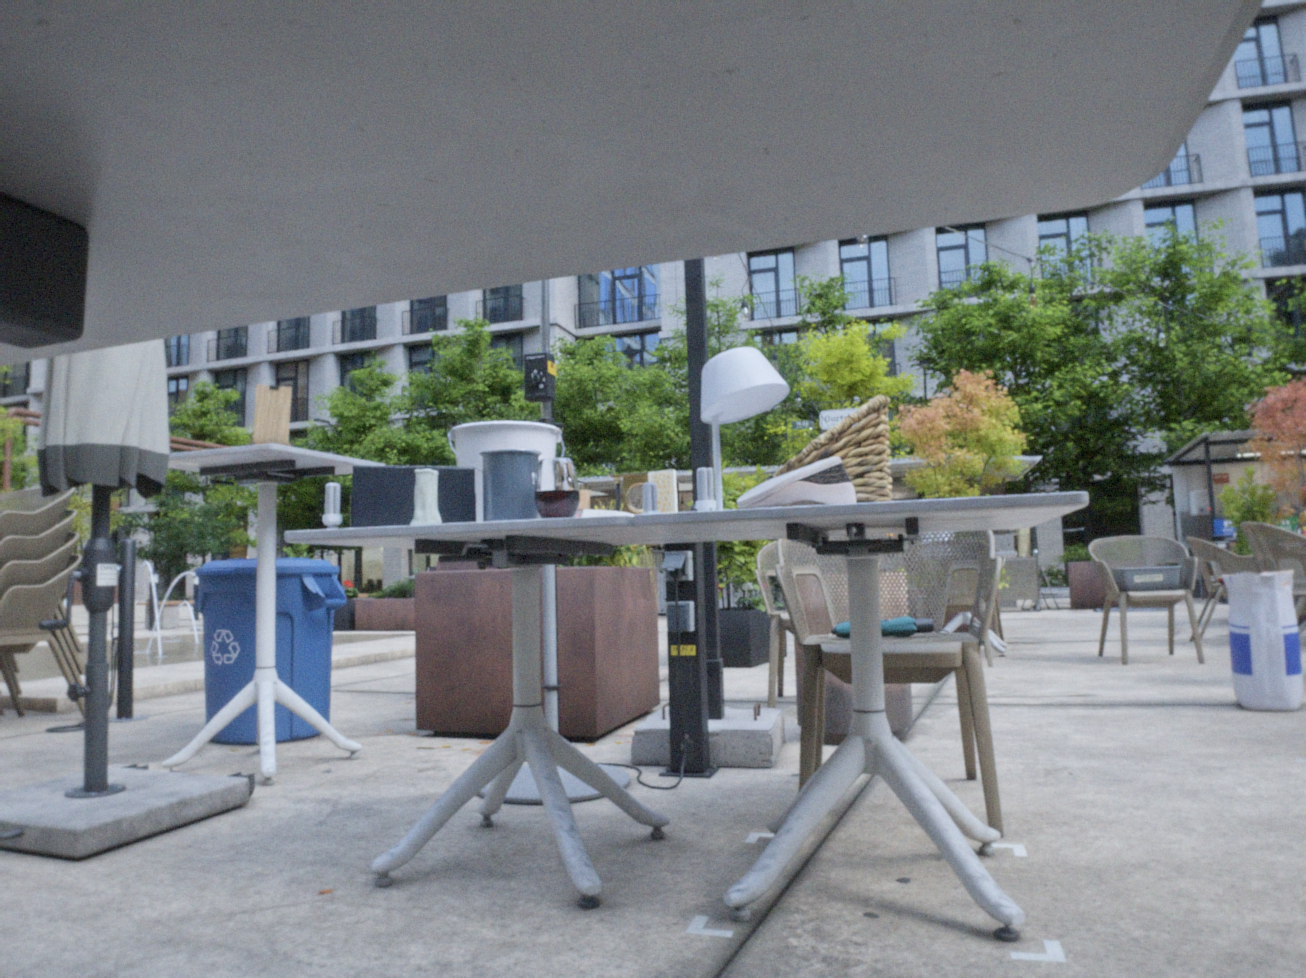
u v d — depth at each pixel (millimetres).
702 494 1721
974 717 2054
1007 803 2271
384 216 216
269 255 239
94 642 2284
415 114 169
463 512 1876
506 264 253
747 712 3195
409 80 157
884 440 1827
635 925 1547
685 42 149
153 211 207
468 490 1885
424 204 210
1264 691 3429
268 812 2374
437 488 1863
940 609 2511
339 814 2349
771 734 2820
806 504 1664
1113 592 5493
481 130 176
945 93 166
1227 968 1262
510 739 1918
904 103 170
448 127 175
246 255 238
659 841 2053
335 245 234
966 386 8736
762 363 1826
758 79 160
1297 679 3406
